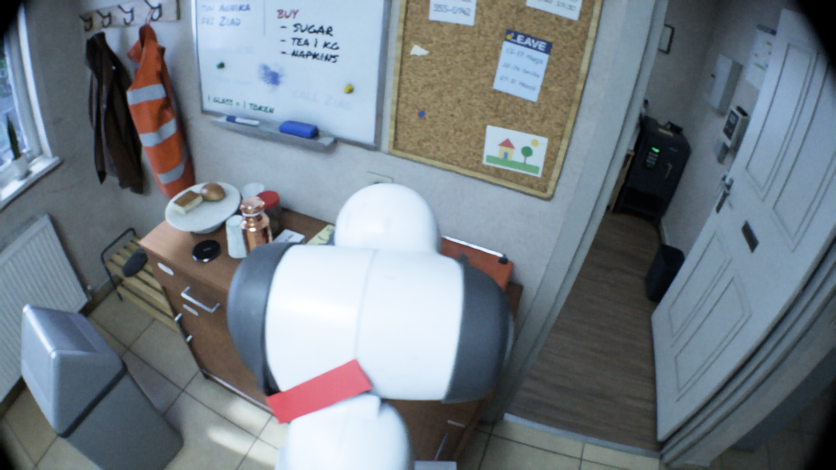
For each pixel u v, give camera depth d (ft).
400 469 0.854
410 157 3.575
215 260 3.799
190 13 3.487
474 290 0.908
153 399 5.169
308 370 0.867
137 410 3.723
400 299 0.868
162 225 4.115
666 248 7.968
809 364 2.976
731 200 5.100
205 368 5.397
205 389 5.521
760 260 3.965
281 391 0.915
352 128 3.639
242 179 4.638
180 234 4.033
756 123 4.429
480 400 3.150
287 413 0.896
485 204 3.652
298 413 0.882
